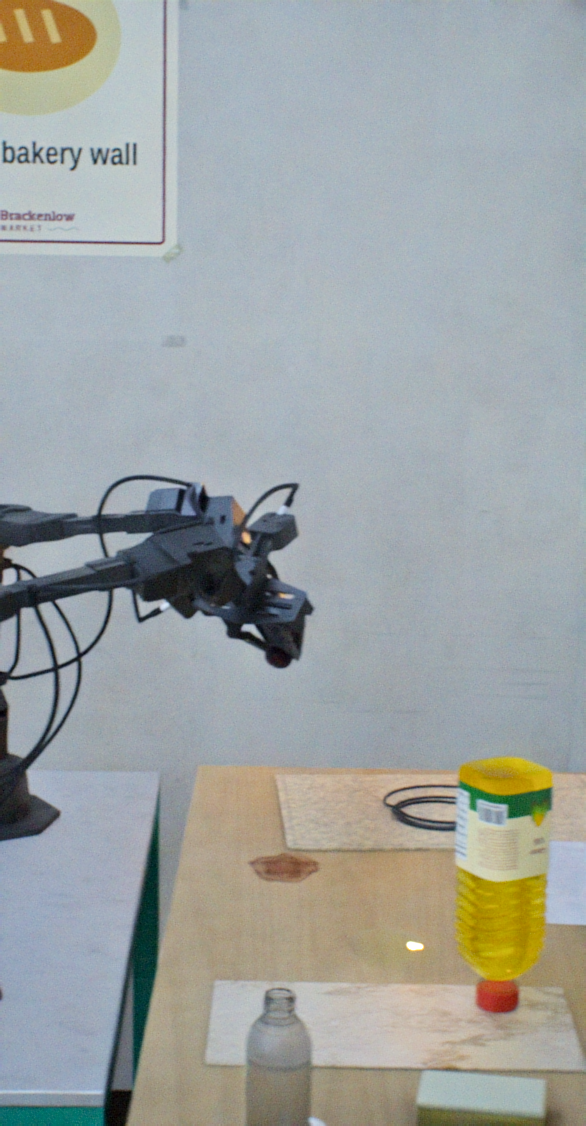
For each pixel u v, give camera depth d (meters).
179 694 3.479
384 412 3.387
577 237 3.332
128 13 3.274
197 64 3.289
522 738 3.486
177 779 3.506
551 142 3.305
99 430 3.398
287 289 3.352
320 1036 1.956
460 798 1.997
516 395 3.380
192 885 2.381
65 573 2.189
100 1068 2.010
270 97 3.297
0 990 2.177
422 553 3.430
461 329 3.361
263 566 2.308
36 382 3.385
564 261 3.339
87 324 3.367
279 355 3.372
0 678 2.758
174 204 3.328
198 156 3.315
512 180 3.316
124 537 3.431
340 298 3.354
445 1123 1.763
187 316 3.362
